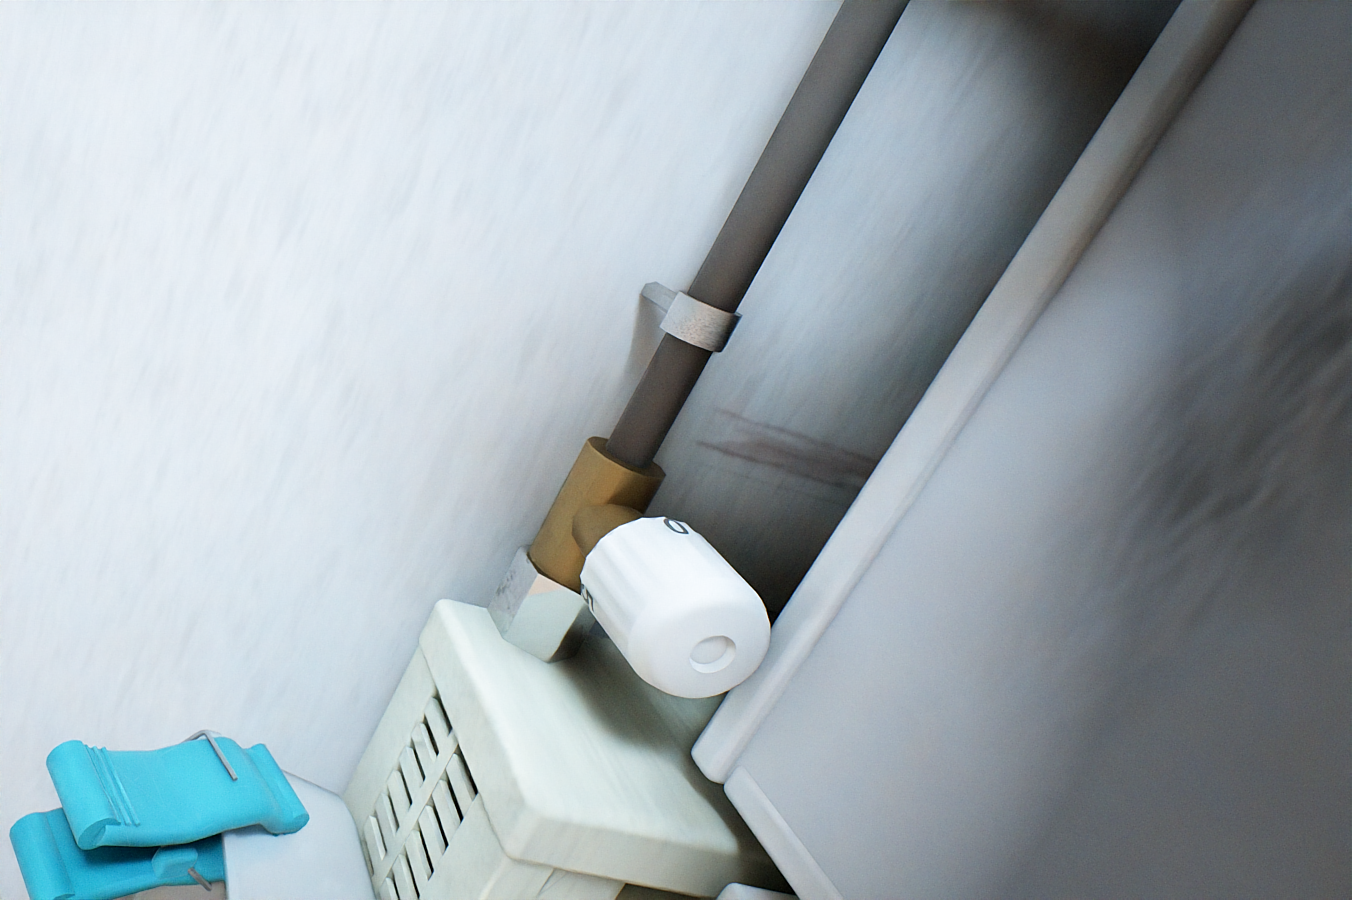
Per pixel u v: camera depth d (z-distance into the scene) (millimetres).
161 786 276
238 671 343
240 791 285
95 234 279
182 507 316
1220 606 158
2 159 270
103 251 281
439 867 267
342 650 343
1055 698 177
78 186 274
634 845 238
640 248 291
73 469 308
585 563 260
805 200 289
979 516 201
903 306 304
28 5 255
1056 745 175
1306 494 151
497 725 258
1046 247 199
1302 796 142
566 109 274
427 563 331
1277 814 144
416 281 291
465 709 274
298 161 275
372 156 276
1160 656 164
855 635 221
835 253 296
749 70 273
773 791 230
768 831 228
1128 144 189
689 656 230
